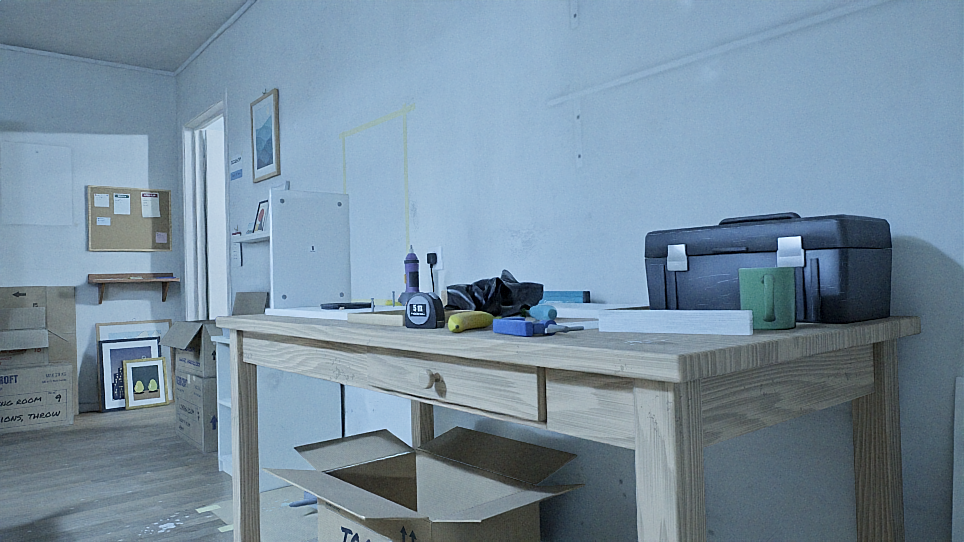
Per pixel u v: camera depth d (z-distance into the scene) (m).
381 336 1.217
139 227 4.865
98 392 4.602
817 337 0.933
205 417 3.367
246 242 3.841
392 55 2.630
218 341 2.972
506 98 2.100
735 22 1.492
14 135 4.415
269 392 2.744
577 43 1.863
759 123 1.450
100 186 4.709
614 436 0.857
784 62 1.406
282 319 1.699
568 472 1.905
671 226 1.628
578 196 1.866
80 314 4.621
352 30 2.884
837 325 1.047
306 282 2.046
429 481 2.117
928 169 1.202
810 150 1.365
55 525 2.391
